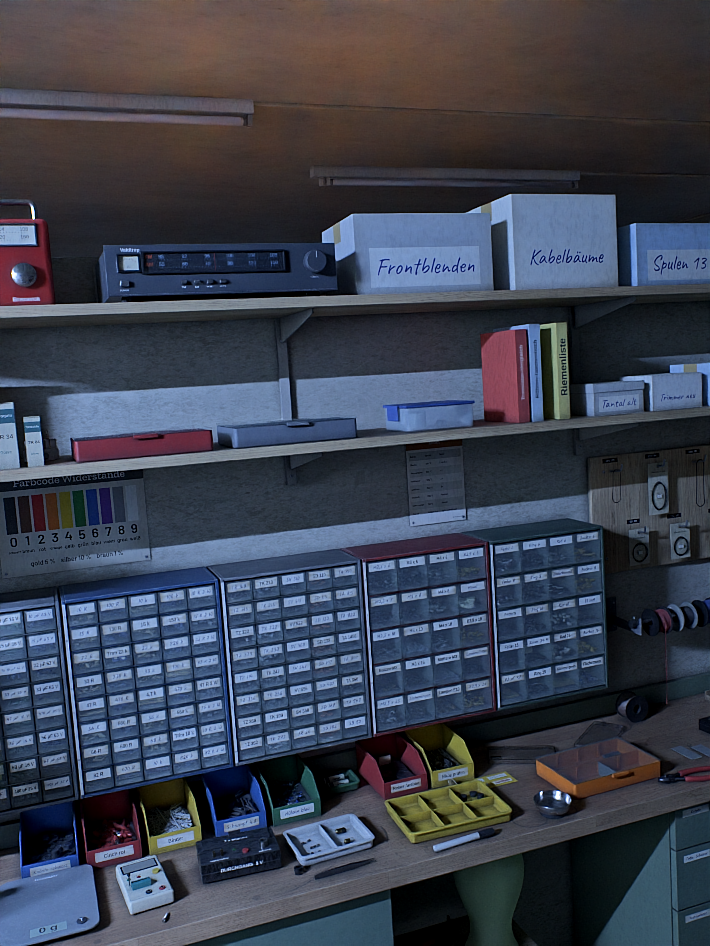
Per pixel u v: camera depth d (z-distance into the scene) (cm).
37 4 202.5
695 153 396.2
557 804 186.7
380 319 206.8
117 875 168.8
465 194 456.1
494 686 207.6
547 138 353.0
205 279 164.4
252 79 262.0
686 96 307.6
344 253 183.3
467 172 396.6
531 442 223.2
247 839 174.5
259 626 187.0
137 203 426.5
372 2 213.1
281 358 198.2
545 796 189.1
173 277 162.4
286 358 198.6
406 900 221.0
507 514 222.4
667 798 189.9
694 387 208.8
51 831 187.6
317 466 204.3
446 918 217.8
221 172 374.9
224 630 184.5
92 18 212.0
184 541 195.1
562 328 195.5
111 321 176.4
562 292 190.8
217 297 174.8
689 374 208.0
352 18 221.9
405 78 269.9
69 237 507.6
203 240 548.3
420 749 204.1
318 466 204.4
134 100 268.1
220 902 161.4
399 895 220.3
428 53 249.8
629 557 230.9
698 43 255.8
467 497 218.2
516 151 371.2
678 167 423.6
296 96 280.4
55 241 517.8
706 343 239.4
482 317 215.8
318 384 202.9
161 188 397.7
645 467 233.0
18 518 182.7
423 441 182.3
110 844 180.1
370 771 202.6
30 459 159.8
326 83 269.8
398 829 183.1
